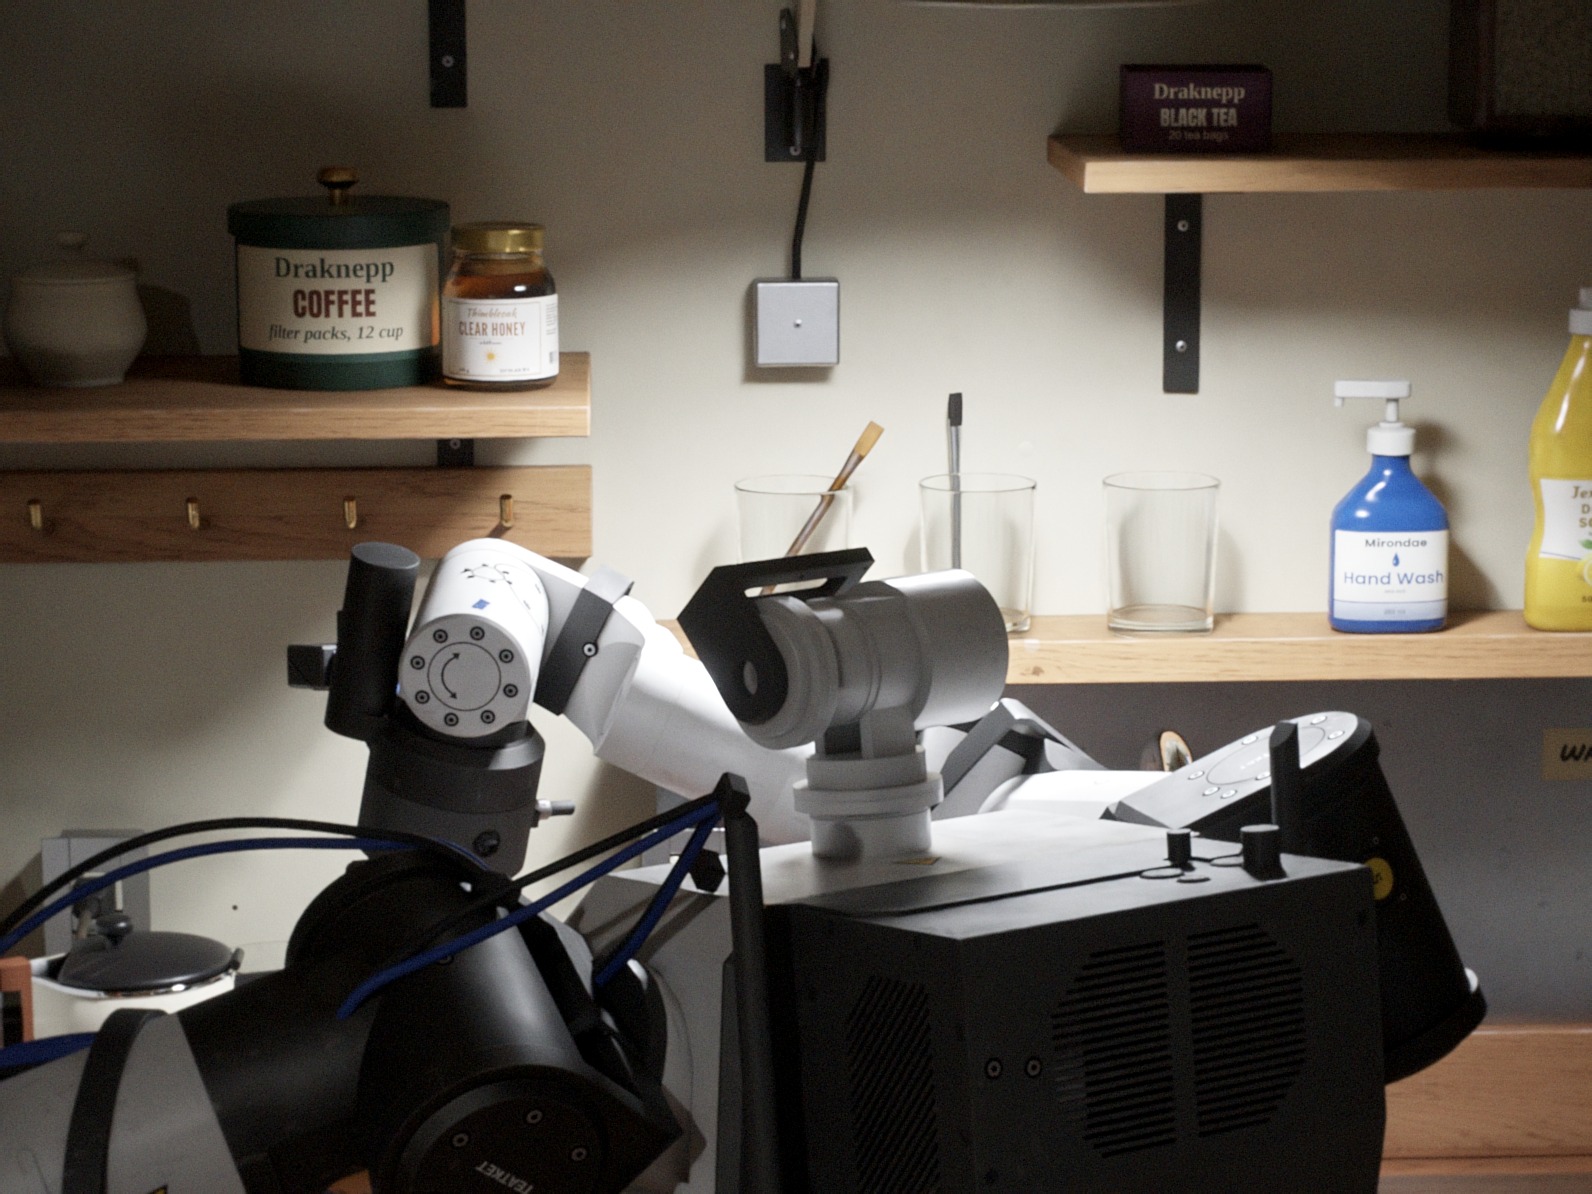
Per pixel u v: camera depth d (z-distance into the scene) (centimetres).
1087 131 270.8
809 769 173.2
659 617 275.7
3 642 273.9
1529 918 282.1
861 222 271.3
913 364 273.2
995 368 273.5
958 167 270.9
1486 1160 282.9
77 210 268.7
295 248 251.4
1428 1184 277.3
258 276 253.2
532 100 268.7
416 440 272.6
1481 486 276.6
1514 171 250.5
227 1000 158.4
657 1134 156.6
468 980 156.8
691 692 206.0
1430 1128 282.8
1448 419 275.6
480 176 269.5
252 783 276.5
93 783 276.0
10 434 245.2
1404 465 268.2
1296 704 278.4
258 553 271.5
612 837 156.5
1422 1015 181.4
